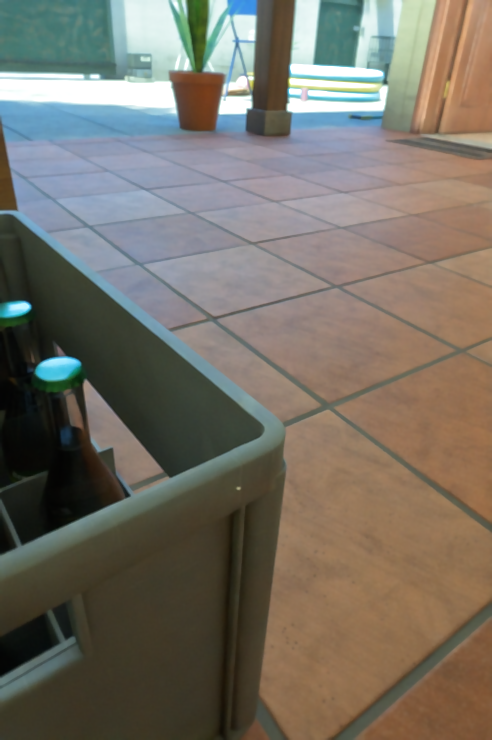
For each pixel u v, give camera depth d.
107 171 1.882
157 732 0.282
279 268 1.131
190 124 2.845
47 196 1.549
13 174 1.766
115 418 0.657
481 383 0.769
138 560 0.190
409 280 1.109
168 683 0.263
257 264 1.145
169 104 4.016
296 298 1.004
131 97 4.358
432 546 0.509
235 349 0.822
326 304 0.983
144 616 0.222
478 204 1.728
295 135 2.905
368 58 8.002
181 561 0.220
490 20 2.997
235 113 3.701
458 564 0.492
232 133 2.846
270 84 2.729
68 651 0.198
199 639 0.262
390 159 2.389
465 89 3.157
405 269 1.170
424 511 0.548
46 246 0.408
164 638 0.240
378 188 1.857
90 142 2.379
